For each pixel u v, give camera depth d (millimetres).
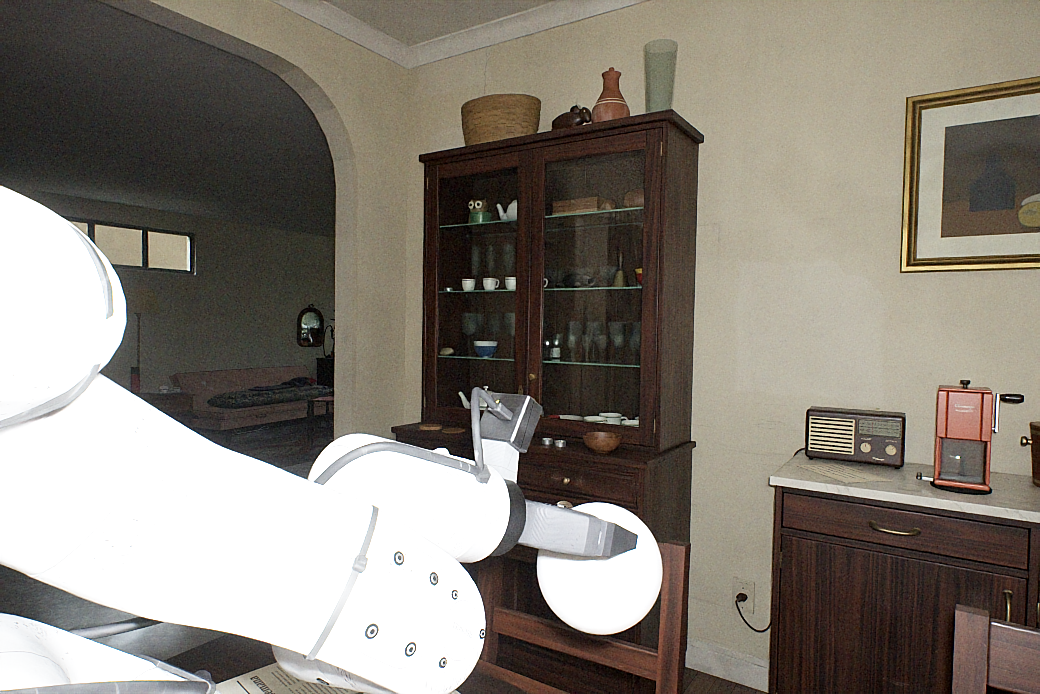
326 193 5958
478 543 449
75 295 211
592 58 2566
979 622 782
